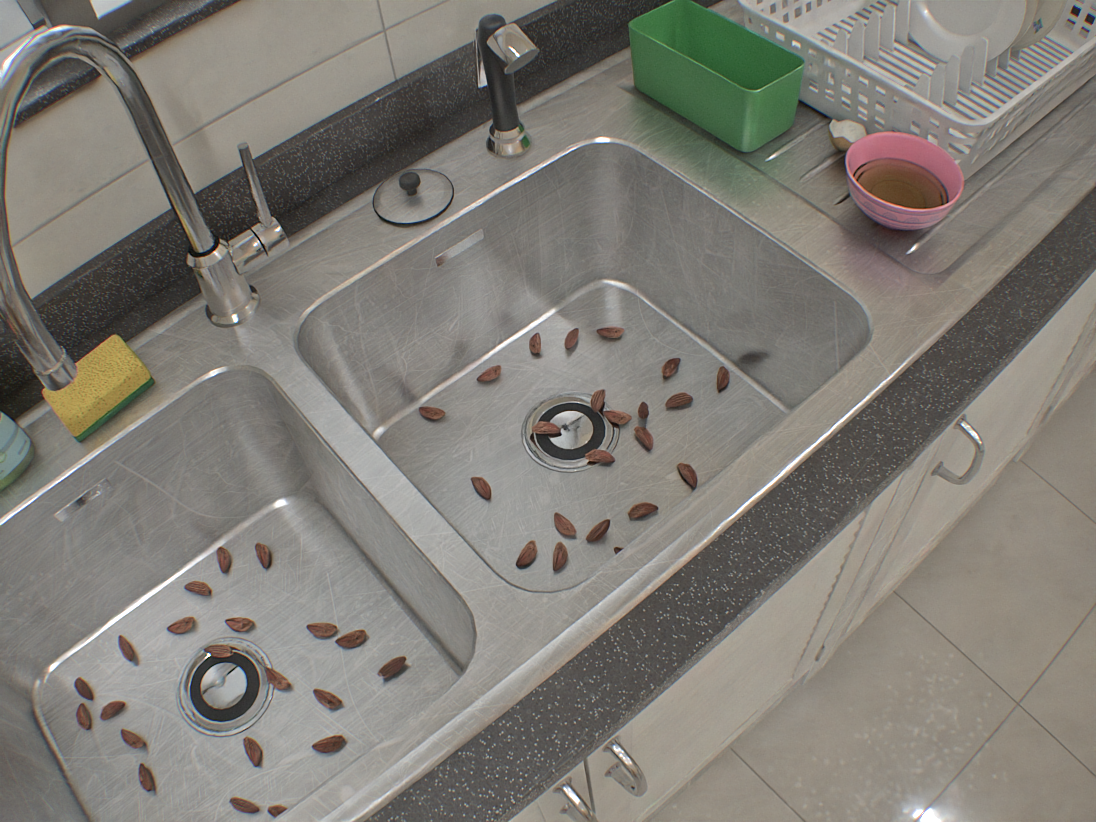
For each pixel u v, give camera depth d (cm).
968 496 146.0
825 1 104.4
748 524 69.4
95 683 87.2
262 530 95.8
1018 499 162.3
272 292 86.7
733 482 71.3
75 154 74.8
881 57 100.2
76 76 69.0
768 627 96.5
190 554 93.7
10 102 48.2
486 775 60.6
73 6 68.6
